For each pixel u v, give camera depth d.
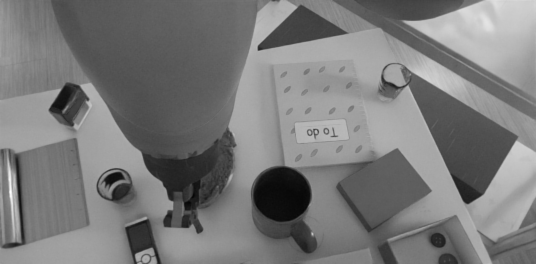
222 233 0.630
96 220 0.633
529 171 1.327
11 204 0.617
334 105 0.719
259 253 0.618
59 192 0.649
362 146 0.687
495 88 0.786
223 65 0.261
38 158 0.673
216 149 0.403
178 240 0.623
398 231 0.638
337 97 0.727
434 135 1.260
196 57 0.243
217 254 0.616
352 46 0.789
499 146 1.250
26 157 0.673
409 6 0.260
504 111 1.594
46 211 0.636
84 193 0.650
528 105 0.766
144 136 0.320
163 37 0.225
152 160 0.380
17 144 0.684
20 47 1.663
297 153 0.678
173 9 0.216
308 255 0.619
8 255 0.608
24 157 0.673
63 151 0.679
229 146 0.682
